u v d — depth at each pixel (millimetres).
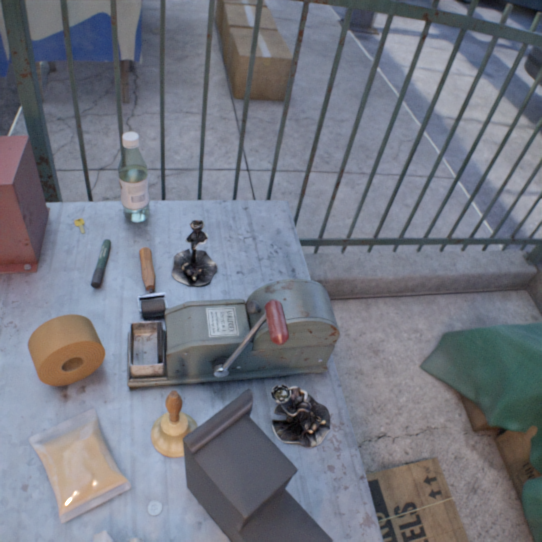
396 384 1786
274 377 846
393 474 1507
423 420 1698
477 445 1659
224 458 527
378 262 2029
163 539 636
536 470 1454
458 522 1421
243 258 1026
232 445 538
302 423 792
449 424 1702
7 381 749
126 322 870
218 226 1080
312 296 763
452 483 1547
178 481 696
